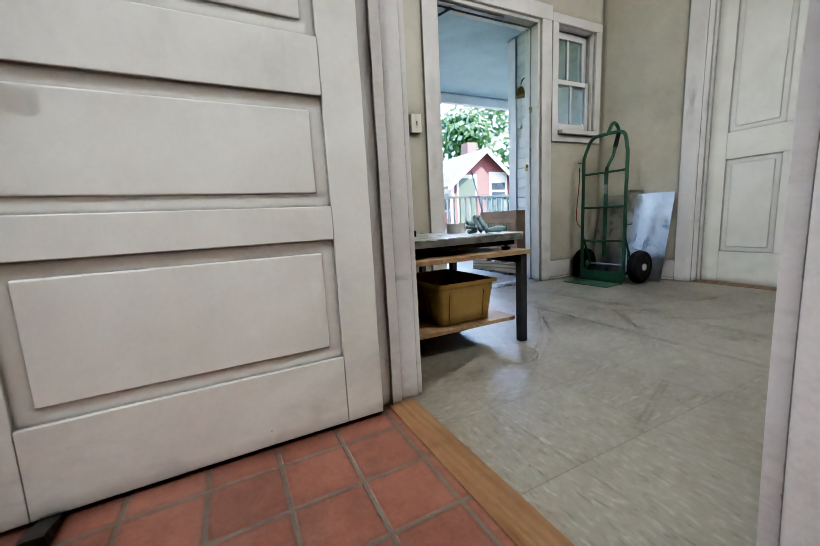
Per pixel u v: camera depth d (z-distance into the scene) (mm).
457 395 1216
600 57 3156
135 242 795
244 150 877
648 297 2379
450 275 1968
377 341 1085
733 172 2570
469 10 2593
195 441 891
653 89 2863
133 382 826
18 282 725
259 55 865
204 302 872
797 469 277
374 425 1066
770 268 2453
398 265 1144
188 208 843
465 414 1098
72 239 749
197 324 871
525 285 1662
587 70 3212
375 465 893
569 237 3254
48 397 764
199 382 891
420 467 877
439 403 1170
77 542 729
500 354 1549
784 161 2340
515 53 4043
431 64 2441
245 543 698
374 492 806
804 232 273
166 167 811
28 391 754
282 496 811
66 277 756
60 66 718
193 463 894
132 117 776
